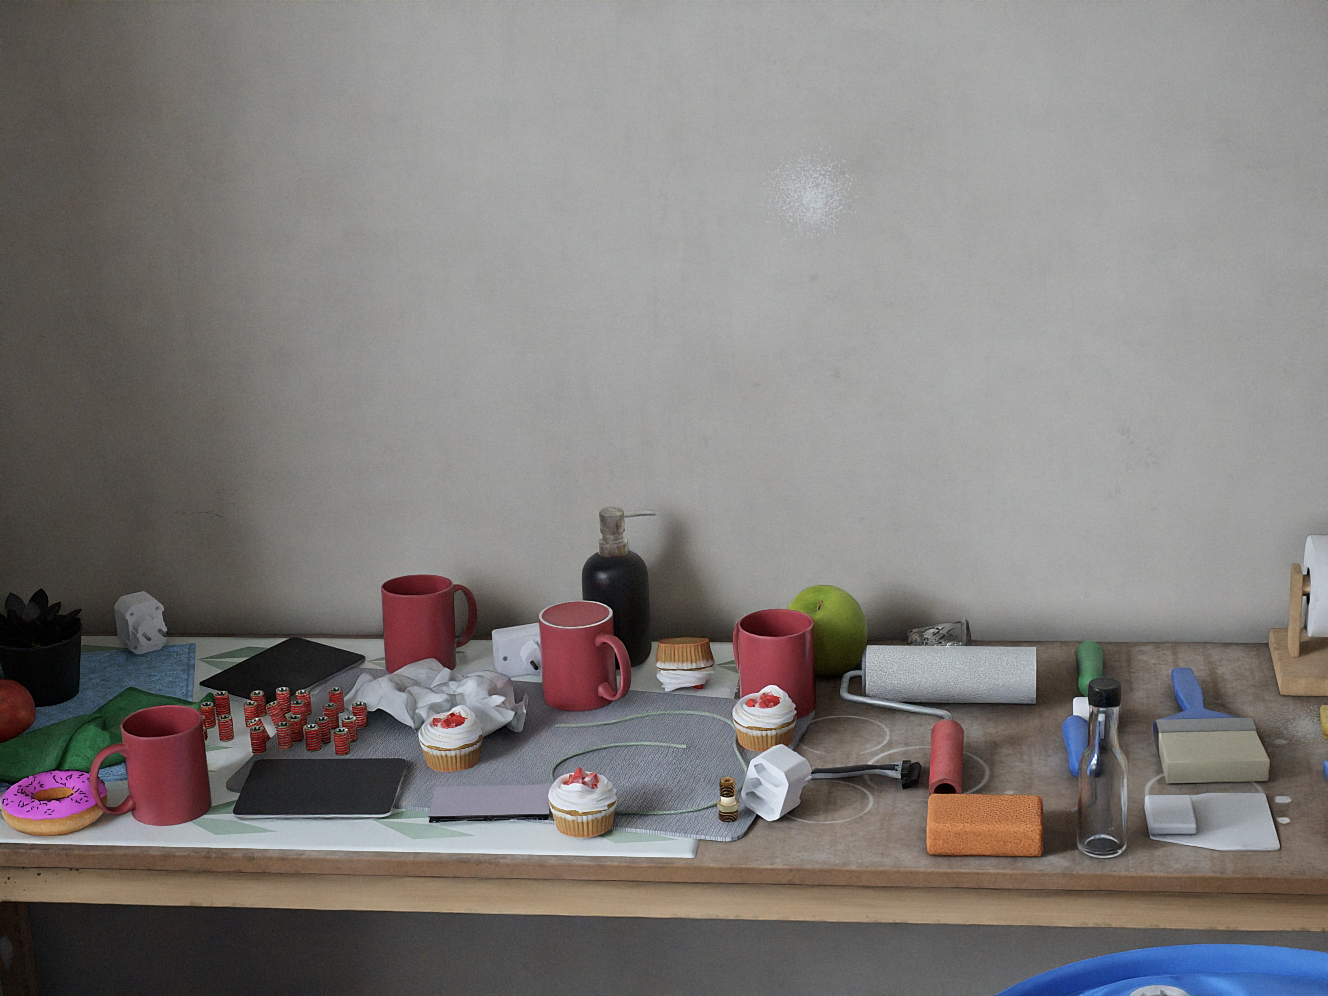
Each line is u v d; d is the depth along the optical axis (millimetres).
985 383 2876
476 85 2835
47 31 2874
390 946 3210
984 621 2970
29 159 2926
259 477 3022
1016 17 2739
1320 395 2834
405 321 2936
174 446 3022
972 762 2665
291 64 2853
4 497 3071
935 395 2888
